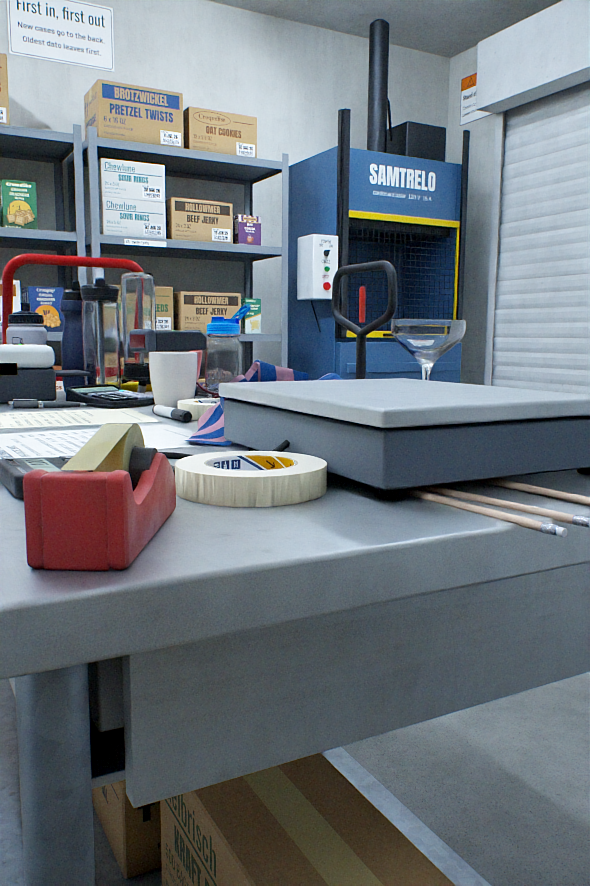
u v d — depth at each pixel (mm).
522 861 1414
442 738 1845
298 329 4231
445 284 4283
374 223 3964
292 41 4163
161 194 3484
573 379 3916
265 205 4214
